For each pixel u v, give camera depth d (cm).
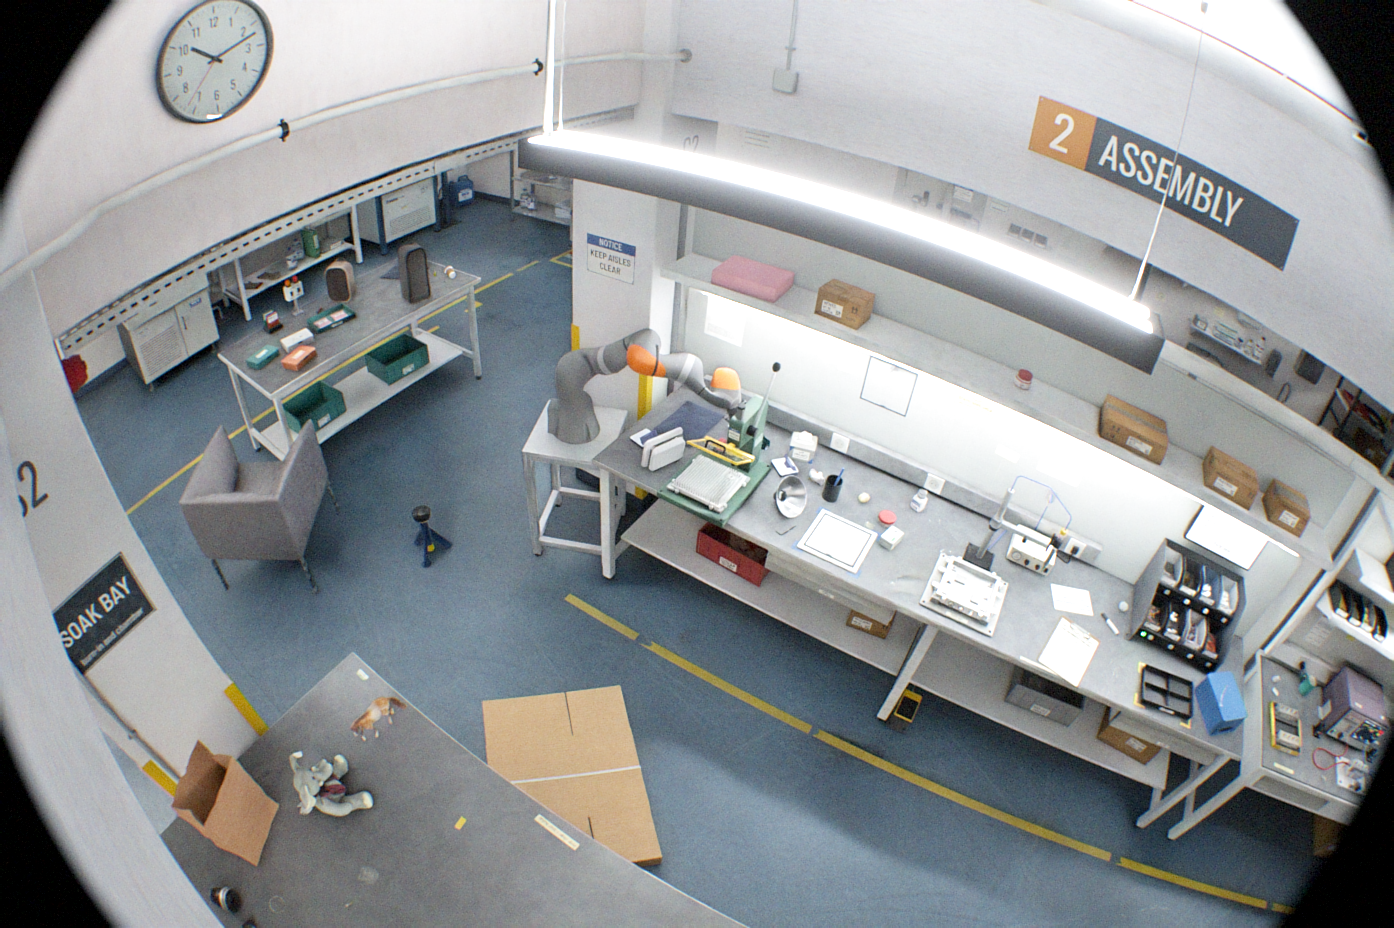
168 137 107.3
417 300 423.9
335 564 354.3
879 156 234.5
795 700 319.3
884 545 285.3
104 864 22.6
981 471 295.7
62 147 80.1
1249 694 237.3
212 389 475.1
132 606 131.2
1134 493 254.9
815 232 118.4
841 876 247.5
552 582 364.4
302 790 156.8
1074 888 233.0
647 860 242.7
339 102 149.0
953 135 214.2
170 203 116.9
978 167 215.9
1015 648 245.9
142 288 126.7
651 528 376.2
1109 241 201.6
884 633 325.3
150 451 407.1
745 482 302.2
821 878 246.8
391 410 469.9
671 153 135.6
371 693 208.0
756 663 335.2
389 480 413.0
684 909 164.5
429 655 317.9
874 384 304.0
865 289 281.3
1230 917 197.3
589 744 281.0
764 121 250.5
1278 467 204.6
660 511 387.1
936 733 306.1
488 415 473.8
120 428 423.8
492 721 283.7
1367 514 177.3
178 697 152.6
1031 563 277.8
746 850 256.7
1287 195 147.2
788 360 322.5
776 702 317.8
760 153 618.2
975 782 283.7
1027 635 251.1
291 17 119.8
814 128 241.5
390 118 167.6
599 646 335.3
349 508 389.8
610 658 330.3
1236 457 216.5
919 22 195.1
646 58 237.1
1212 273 182.0
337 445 434.5
